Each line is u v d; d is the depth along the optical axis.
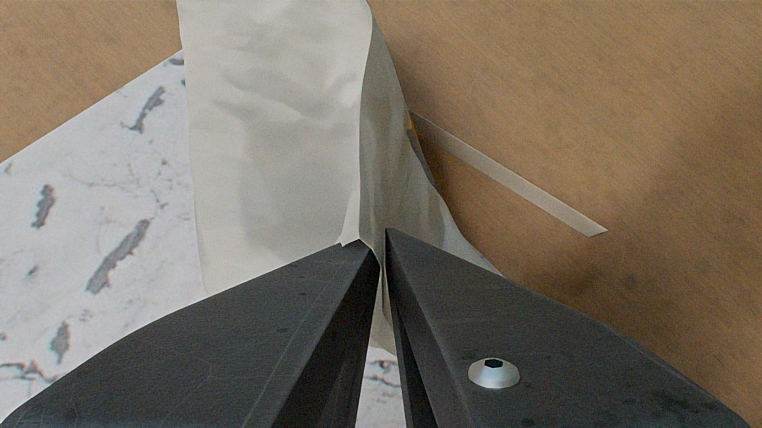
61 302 0.165
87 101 0.192
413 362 0.085
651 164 0.207
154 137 0.189
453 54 0.217
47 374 0.157
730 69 0.229
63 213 0.175
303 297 0.066
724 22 0.239
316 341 0.054
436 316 0.060
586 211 0.196
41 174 0.179
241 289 0.068
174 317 0.058
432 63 0.214
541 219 0.193
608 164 0.205
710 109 0.220
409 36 0.218
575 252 0.190
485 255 0.186
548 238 0.191
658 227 0.197
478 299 0.065
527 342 0.052
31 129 0.186
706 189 0.205
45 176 0.179
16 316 0.162
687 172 0.207
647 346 0.180
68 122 0.187
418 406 0.079
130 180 0.182
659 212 0.199
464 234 0.188
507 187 0.196
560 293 0.183
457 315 0.060
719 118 0.219
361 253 0.089
